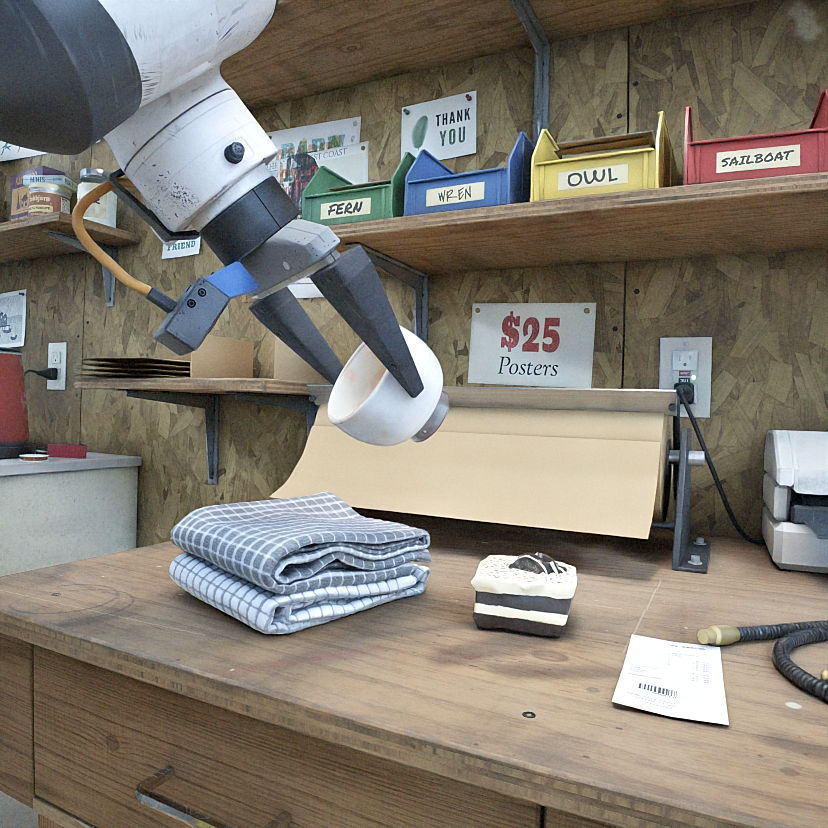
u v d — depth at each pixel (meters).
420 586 0.569
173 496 1.362
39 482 1.196
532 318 1.015
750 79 0.876
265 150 0.399
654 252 0.891
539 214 0.747
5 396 1.251
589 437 0.734
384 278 1.137
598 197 0.717
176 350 0.417
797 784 0.277
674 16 0.918
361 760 0.368
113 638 0.432
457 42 1.015
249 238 0.407
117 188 0.414
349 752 0.372
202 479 1.325
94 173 1.346
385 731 0.327
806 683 0.372
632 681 0.385
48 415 1.558
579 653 0.435
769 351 0.866
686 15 0.914
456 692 0.369
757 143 0.657
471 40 1.007
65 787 0.489
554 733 0.323
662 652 0.438
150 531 1.393
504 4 0.911
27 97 0.255
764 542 0.821
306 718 0.349
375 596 0.512
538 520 0.675
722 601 0.565
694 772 0.287
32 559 1.186
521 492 0.721
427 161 0.894
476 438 0.788
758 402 0.871
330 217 0.895
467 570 0.657
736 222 0.737
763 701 0.362
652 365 0.935
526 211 0.754
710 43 0.900
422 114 1.105
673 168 0.870
